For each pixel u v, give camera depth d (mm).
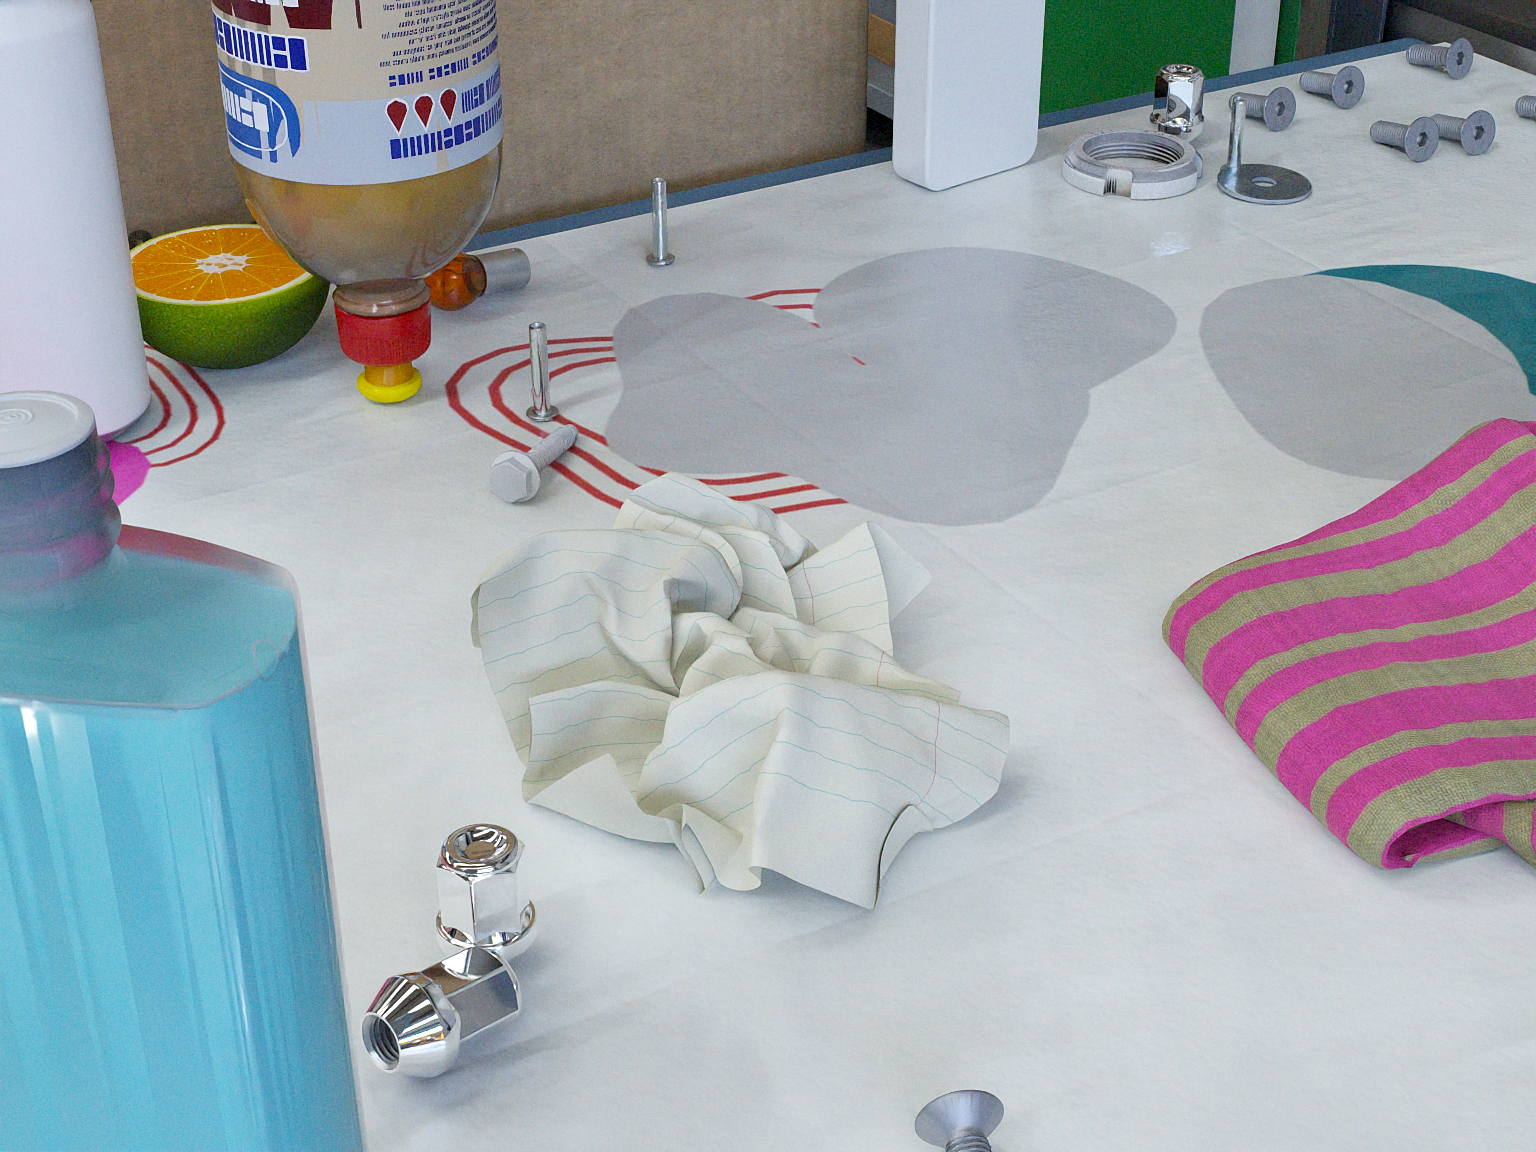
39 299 752
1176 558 725
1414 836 592
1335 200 984
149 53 898
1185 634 658
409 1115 516
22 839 365
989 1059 531
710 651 609
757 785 568
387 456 786
